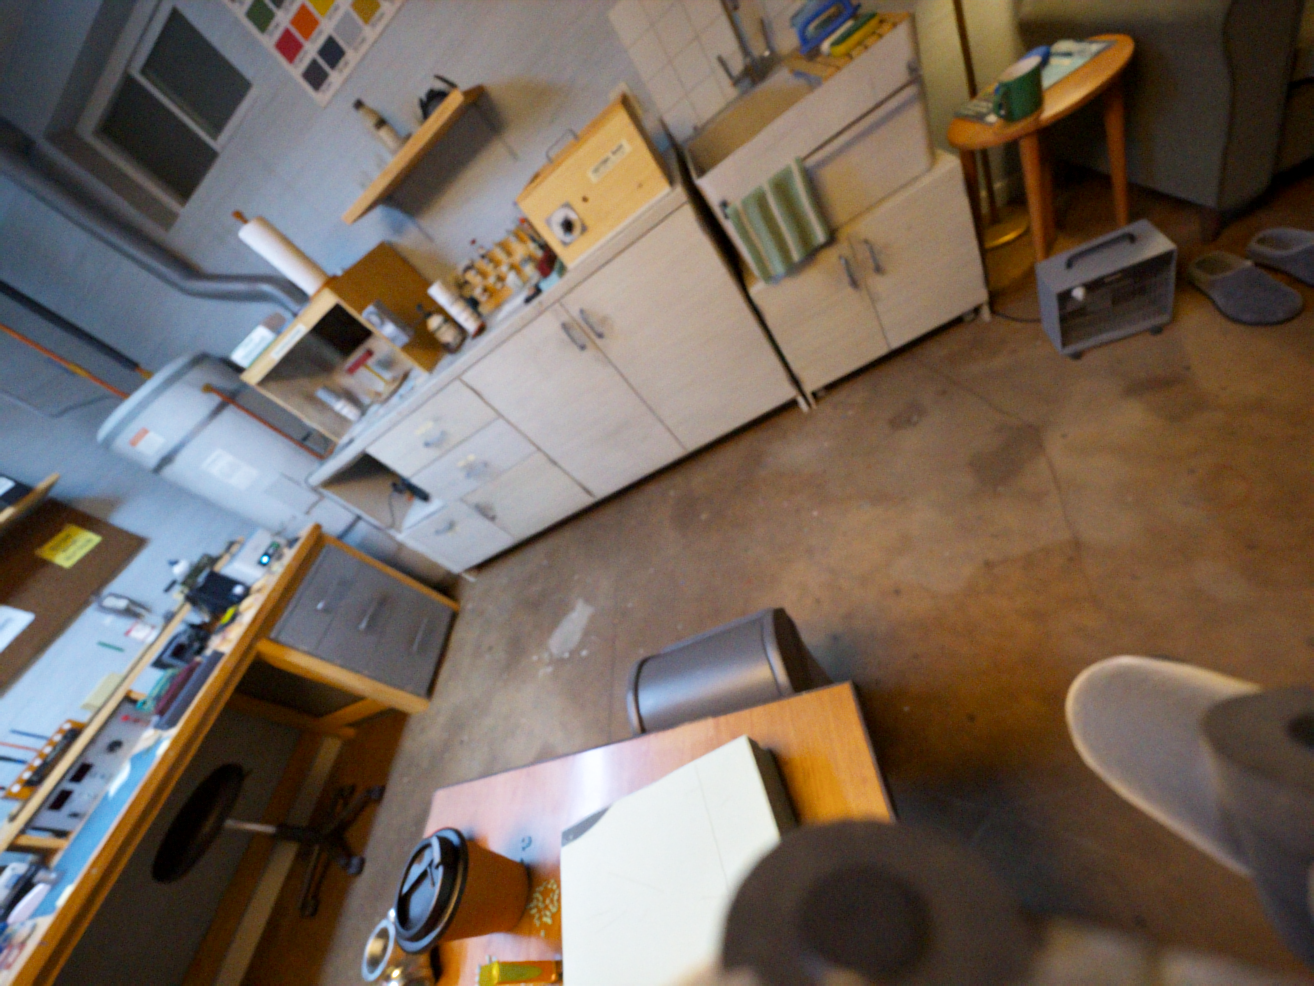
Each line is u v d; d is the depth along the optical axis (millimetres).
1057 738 884
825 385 1783
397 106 1623
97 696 1575
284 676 1930
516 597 2204
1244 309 1097
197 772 1899
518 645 1984
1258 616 828
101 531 1946
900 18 1061
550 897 491
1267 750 55
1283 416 971
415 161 1649
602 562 1986
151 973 1611
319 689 2022
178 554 2135
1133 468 1071
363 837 1837
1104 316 1306
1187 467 1014
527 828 556
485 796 622
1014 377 1380
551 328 1539
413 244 1929
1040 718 914
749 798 391
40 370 2014
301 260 1554
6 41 1474
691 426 1824
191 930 1720
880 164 1265
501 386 1688
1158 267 1110
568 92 1604
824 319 1531
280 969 1679
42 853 1416
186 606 1799
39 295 2048
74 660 1759
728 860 373
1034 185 1225
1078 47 1189
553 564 2188
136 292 2046
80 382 2105
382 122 1541
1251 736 57
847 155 1247
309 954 1642
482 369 1639
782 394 1729
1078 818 811
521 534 2256
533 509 2136
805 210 1271
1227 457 984
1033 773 875
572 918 416
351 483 2178
